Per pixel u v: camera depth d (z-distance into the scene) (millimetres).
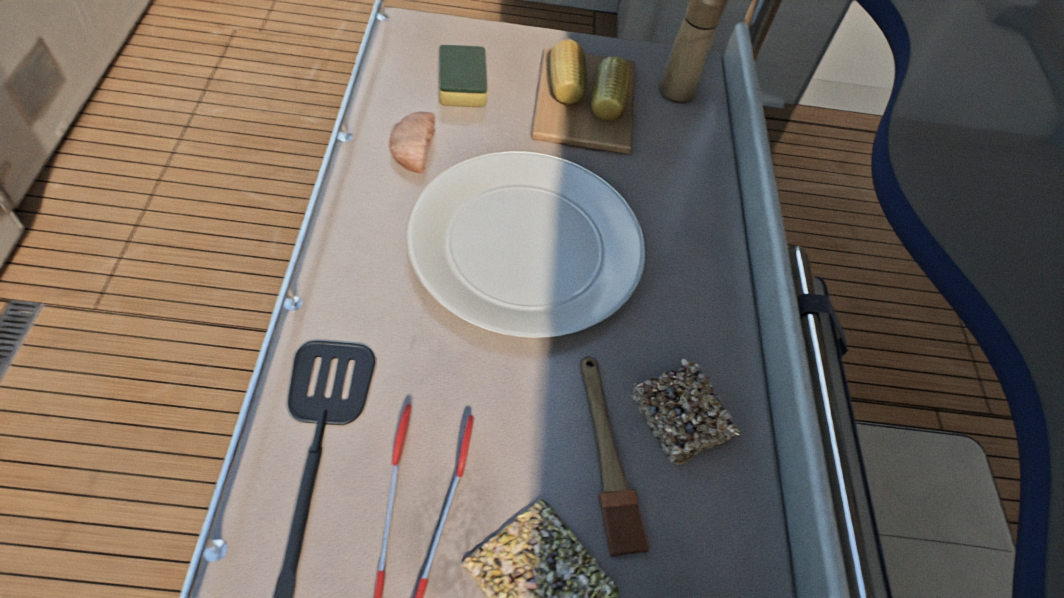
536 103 992
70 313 1750
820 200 2251
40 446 1560
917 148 567
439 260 823
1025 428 490
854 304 2028
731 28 2285
